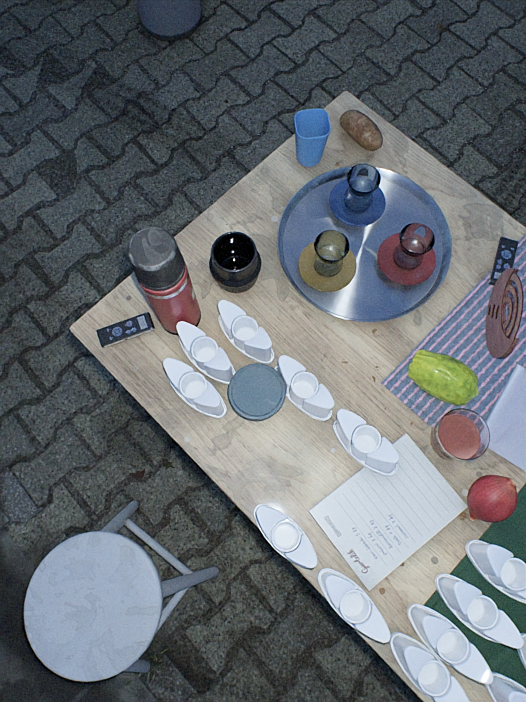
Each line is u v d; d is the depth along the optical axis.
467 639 0.844
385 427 0.943
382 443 0.856
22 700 1.507
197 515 1.647
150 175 2.003
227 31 2.195
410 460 0.915
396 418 0.948
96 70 2.146
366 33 2.185
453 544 0.886
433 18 2.202
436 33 2.180
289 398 0.942
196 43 2.180
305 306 1.012
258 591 1.581
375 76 2.121
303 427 0.945
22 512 1.658
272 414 0.886
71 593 1.170
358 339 0.991
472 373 0.896
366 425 0.878
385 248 1.028
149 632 1.143
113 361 0.984
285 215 1.050
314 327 0.999
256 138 2.045
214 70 2.138
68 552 1.193
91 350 0.991
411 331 0.995
